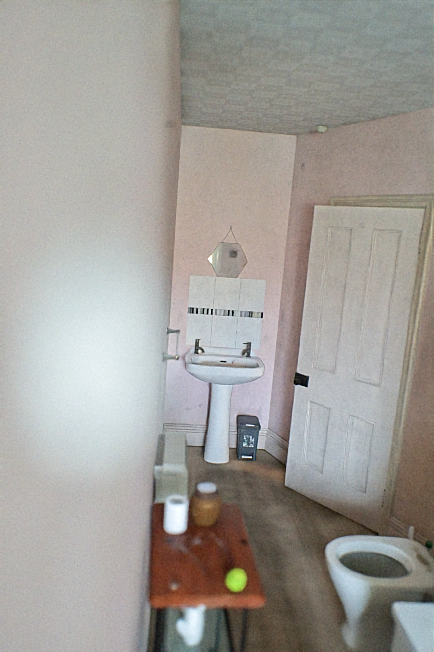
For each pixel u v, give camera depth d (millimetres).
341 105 3014
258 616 2529
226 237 4148
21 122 201
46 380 267
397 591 2198
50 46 235
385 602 2219
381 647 2337
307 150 3918
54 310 275
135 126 622
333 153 3654
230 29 1999
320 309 3516
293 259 4098
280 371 4283
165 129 1389
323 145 3750
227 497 3632
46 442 276
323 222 3446
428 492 2964
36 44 214
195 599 1565
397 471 3156
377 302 3221
